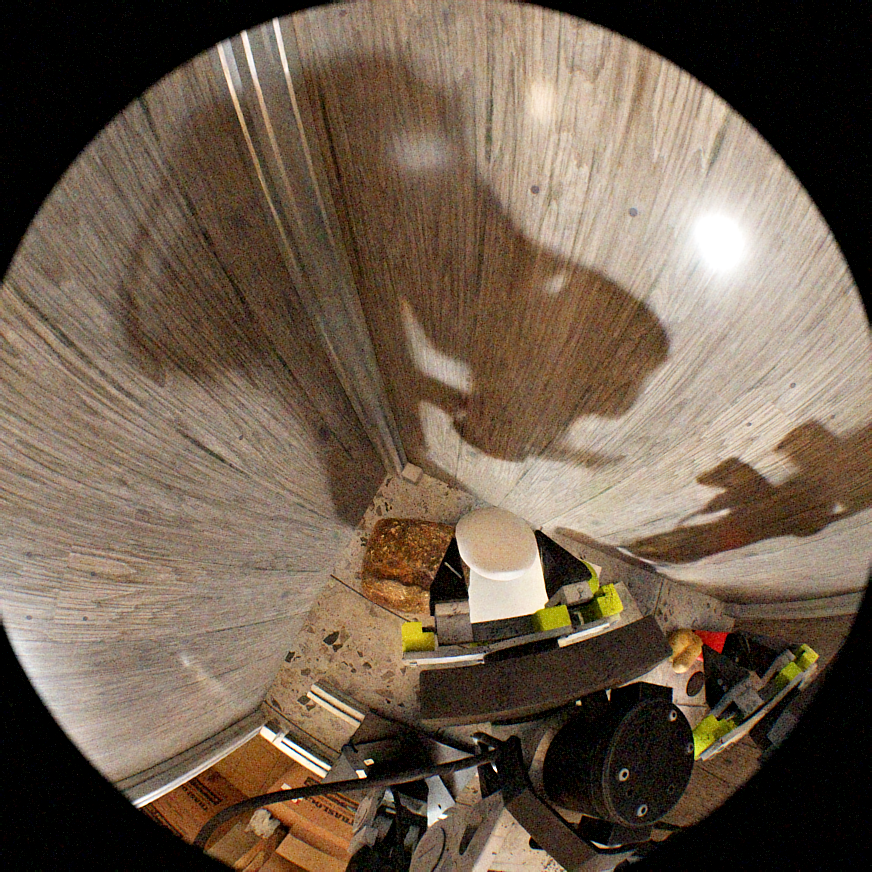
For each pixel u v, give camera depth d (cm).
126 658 8.5
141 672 9.6
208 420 13.5
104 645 7.0
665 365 10.8
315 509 30.3
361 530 45.0
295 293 15.6
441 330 17.6
